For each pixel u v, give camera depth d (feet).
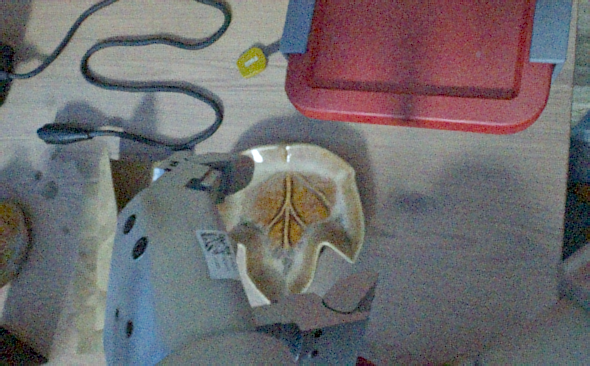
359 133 1.246
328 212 1.203
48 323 1.434
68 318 1.416
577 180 3.588
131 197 1.408
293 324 0.582
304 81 1.102
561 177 1.083
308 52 1.112
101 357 1.358
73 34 1.610
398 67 1.059
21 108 1.628
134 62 1.517
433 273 1.128
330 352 0.612
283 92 1.337
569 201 3.593
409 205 1.173
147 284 0.492
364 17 1.106
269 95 1.349
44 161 1.554
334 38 1.120
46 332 1.430
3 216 1.447
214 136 1.379
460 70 1.016
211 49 1.437
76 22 1.599
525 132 1.123
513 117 0.947
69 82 1.584
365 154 1.231
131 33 1.542
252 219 1.266
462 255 1.116
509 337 0.397
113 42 1.534
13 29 1.710
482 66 1.003
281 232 1.234
